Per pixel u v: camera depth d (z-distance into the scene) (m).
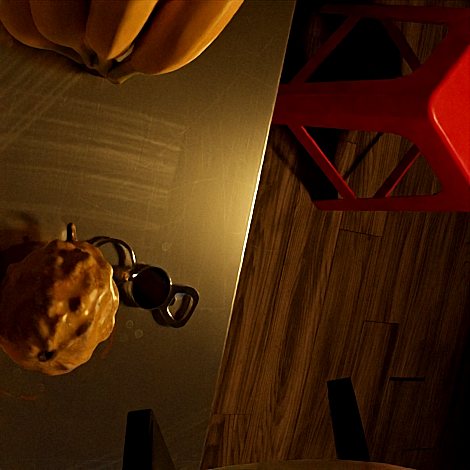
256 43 0.448
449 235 1.738
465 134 1.069
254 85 0.453
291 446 1.578
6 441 0.402
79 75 0.392
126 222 0.422
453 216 1.735
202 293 0.457
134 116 0.414
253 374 1.488
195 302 0.451
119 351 0.432
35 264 0.355
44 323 0.338
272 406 1.530
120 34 0.330
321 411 1.607
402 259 1.664
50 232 0.398
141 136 0.418
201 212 0.447
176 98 0.426
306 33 1.424
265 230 1.446
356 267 1.591
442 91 1.027
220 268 0.461
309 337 1.552
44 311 0.336
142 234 0.428
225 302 0.467
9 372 0.397
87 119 0.399
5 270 0.387
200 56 0.429
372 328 1.648
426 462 1.842
